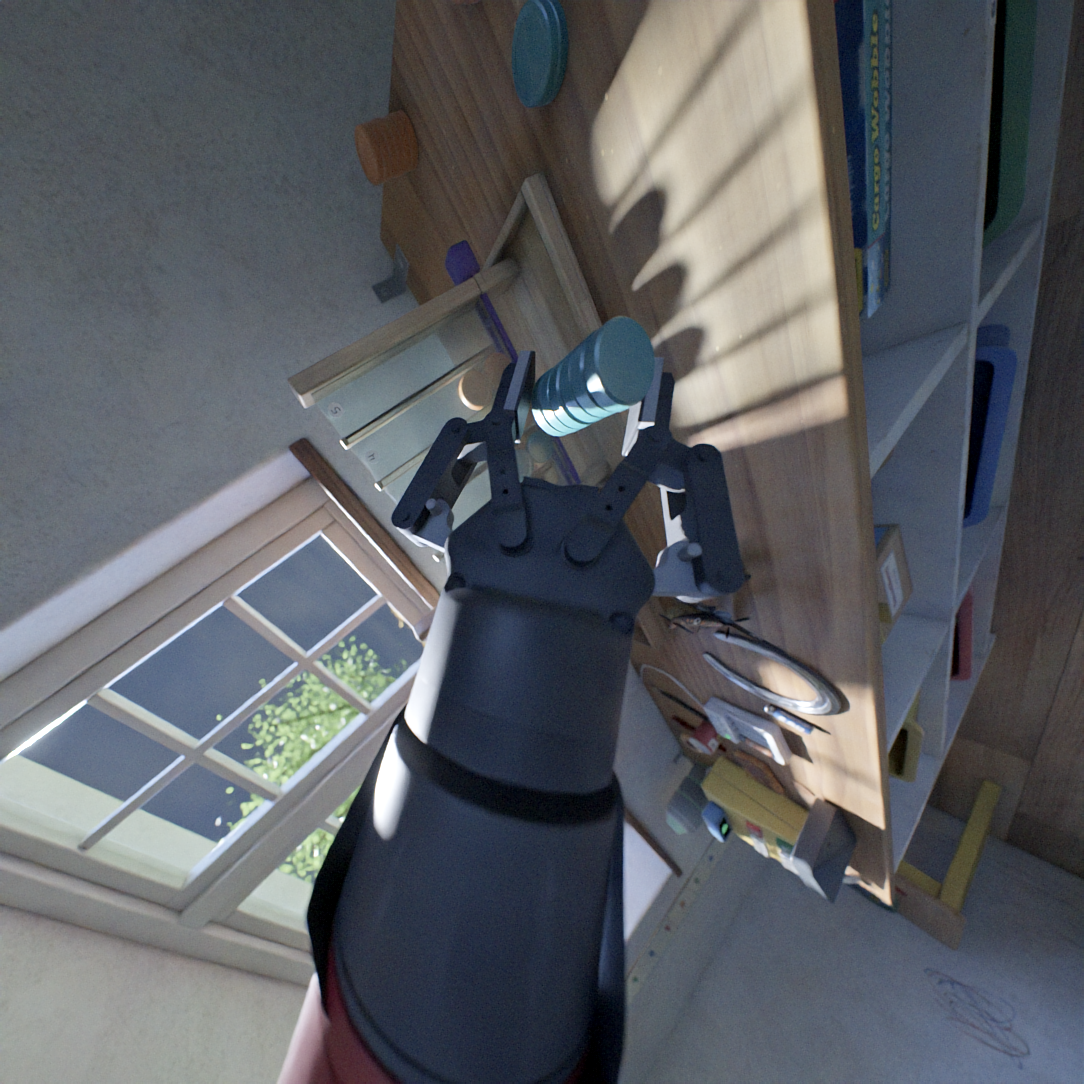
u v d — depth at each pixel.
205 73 0.315
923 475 0.398
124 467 0.330
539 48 0.165
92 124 0.287
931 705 0.591
